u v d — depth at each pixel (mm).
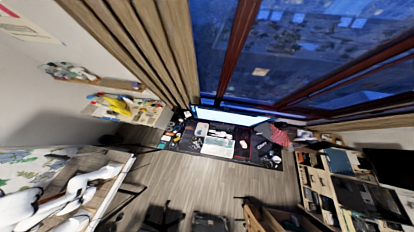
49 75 988
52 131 1107
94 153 841
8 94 820
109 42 497
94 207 741
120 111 1132
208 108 630
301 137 1215
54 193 776
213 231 1083
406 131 1039
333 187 1080
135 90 937
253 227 1081
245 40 479
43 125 1035
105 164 882
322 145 1020
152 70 645
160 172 1567
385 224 943
